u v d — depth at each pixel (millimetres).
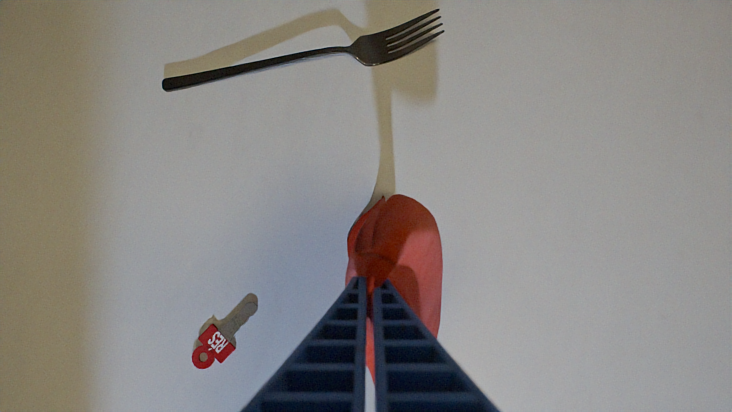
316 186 313
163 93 333
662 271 290
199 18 345
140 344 296
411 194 308
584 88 318
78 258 310
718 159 303
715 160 303
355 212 307
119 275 306
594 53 323
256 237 307
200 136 324
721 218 295
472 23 333
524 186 306
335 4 341
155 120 329
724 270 288
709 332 281
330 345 95
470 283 294
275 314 296
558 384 279
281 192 313
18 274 310
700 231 294
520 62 324
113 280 306
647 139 308
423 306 183
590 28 327
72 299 304
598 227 297
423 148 315
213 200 314
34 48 346
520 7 333
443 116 319
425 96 323
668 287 288
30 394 293
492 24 332
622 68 320
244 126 324
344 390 87
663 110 312
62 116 333
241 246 306
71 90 337
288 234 306
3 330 302
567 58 323
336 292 297
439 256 192
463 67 326
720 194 298
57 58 343
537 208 302
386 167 313
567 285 291
